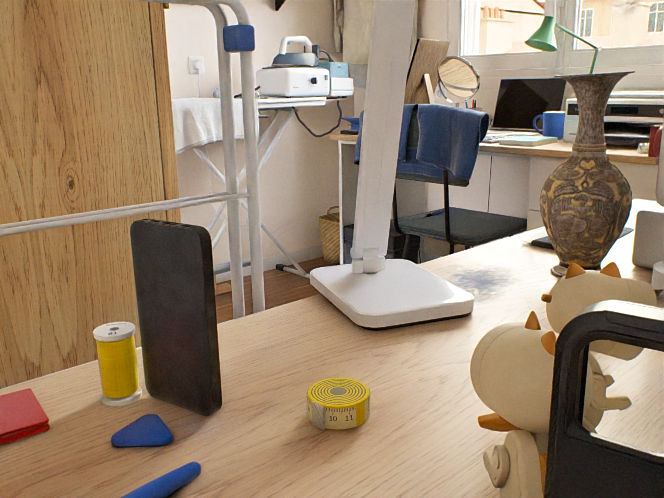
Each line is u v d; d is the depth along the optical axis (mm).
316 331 594
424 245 3419
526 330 284
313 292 3034
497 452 293
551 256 828
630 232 947
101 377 463
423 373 505
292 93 2821
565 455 191
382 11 592
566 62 2640
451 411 446
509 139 2231
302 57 2922
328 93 2962
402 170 2271
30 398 459
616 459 182
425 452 398
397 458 392
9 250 713
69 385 497
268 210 3350
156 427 423
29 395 463
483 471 377
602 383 362
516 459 280
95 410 457
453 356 535
